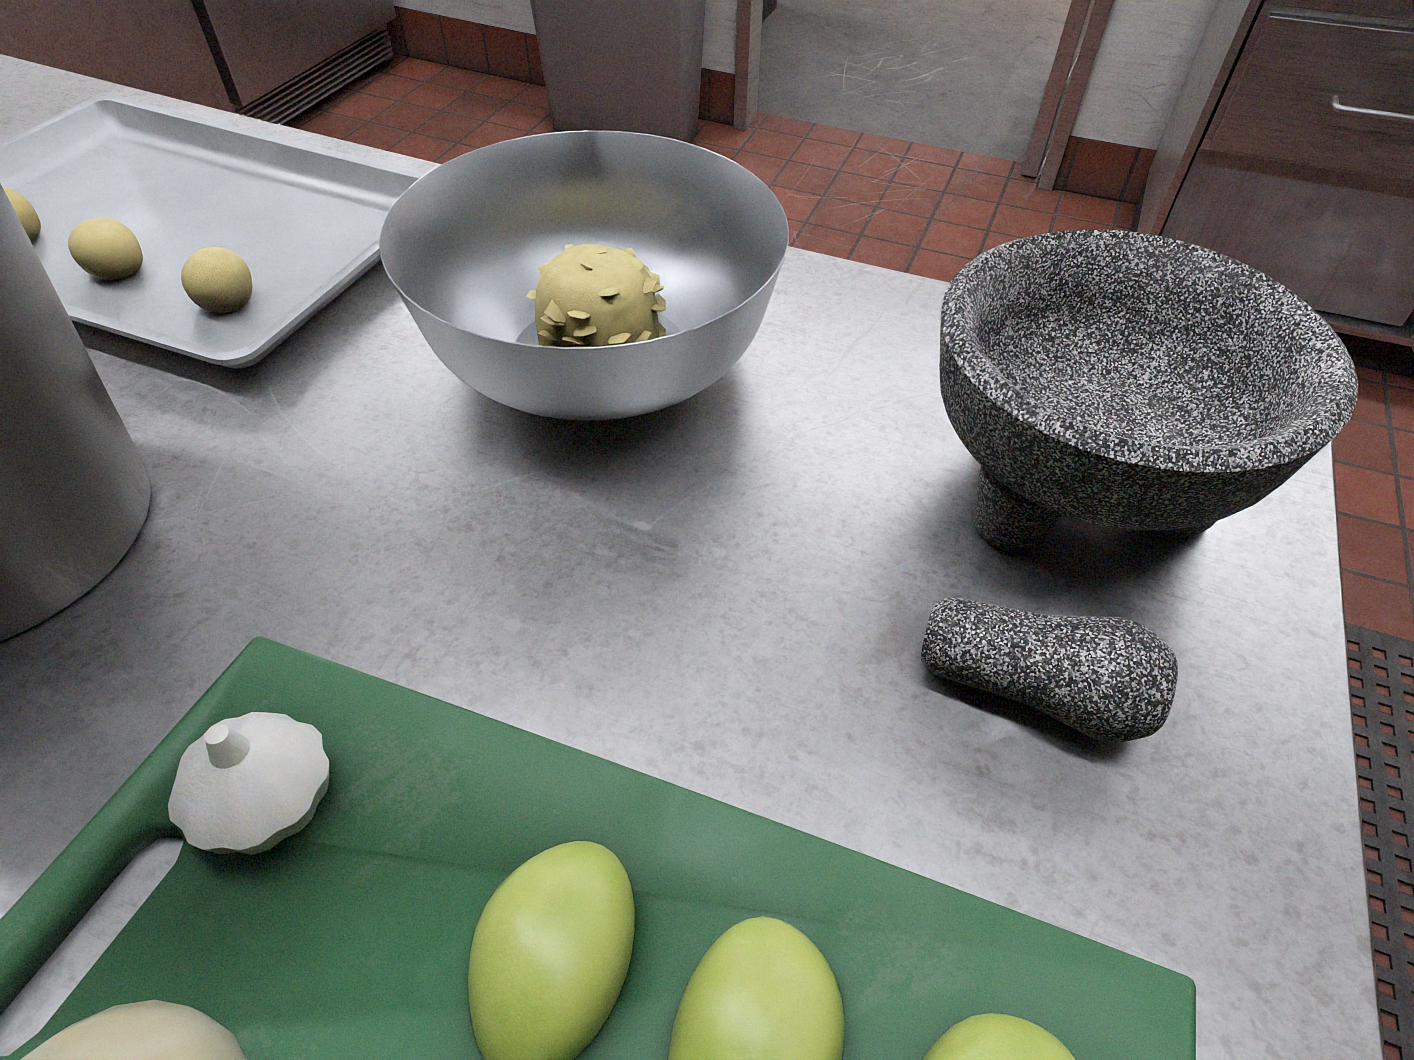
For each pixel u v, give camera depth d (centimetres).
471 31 293.1
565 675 43.9
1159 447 39.2
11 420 39.4
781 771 40.9
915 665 44.7
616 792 38.5
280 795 34.9
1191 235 199.8
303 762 35.8
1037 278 51.1
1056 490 42.7
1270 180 187.3
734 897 35.8
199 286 59.2
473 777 38.9
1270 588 48.5
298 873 36.1
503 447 54.3
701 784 40.4
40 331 40.9
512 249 62.2
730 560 48.9
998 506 47.1
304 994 33.3
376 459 53.3
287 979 33.6
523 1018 30.9
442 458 53.5
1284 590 48.4
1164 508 41.4
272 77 255.1
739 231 59.6
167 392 56.7
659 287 56.6
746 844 37.2
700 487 52.4
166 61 225.7
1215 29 202.8
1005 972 34.3
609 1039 32.5
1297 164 183.8
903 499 52.2
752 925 33.1
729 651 45.0
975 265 48.3
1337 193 184.8
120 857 37.2
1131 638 39.5
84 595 46.5
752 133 279.0
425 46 303.0
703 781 40.5
